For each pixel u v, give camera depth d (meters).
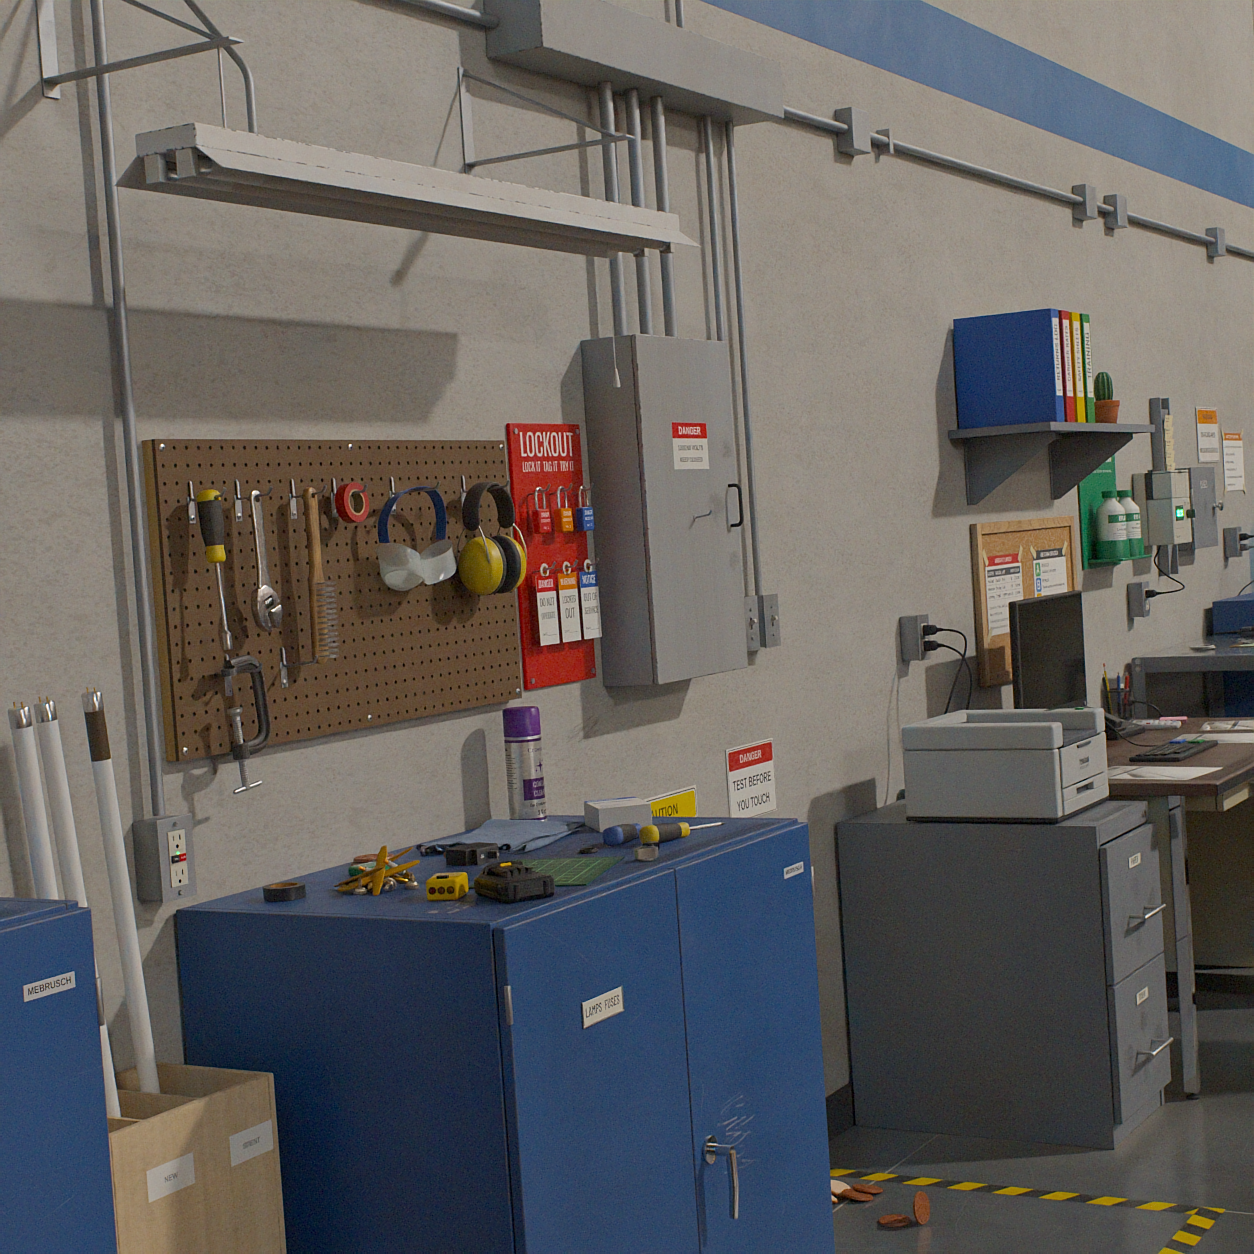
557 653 3.934
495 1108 2.783
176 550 3.044
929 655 5.344
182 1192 2.715
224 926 2.997
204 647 3.087
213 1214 2.763
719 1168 3.234
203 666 3.084
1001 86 6.072
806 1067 3.501
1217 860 5.920
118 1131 2.629
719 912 3.262
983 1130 4.806
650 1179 3.056
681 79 4.188
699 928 3.206
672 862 3.183
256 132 2.824
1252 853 5.869
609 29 3.955
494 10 3.800
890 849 4.872
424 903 2.952
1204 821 5.930
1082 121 6.686
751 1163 3.324
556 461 3.954
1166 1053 4.939
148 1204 2.662
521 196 3.255
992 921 4.759
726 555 4.276
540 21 3.754
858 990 4.938
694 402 4.183
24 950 2.147
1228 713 7.660
